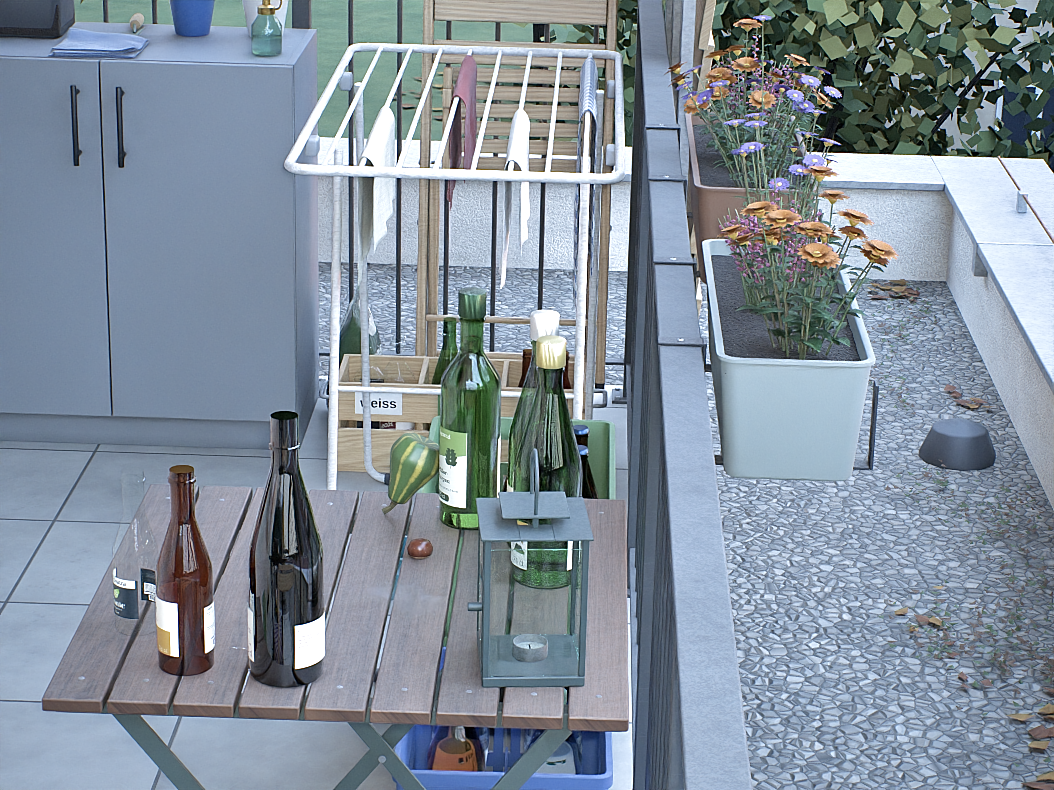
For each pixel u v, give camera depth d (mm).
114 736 3931
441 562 2853
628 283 5485
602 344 5354
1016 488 5107
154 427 5206
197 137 4944
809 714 4071
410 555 2859
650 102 3977
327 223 6601
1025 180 6521
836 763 3905
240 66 4892
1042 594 4576
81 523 4793
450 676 2561
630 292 5492
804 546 4773
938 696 4148
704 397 2561
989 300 5873
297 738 3939
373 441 5077
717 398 2858
